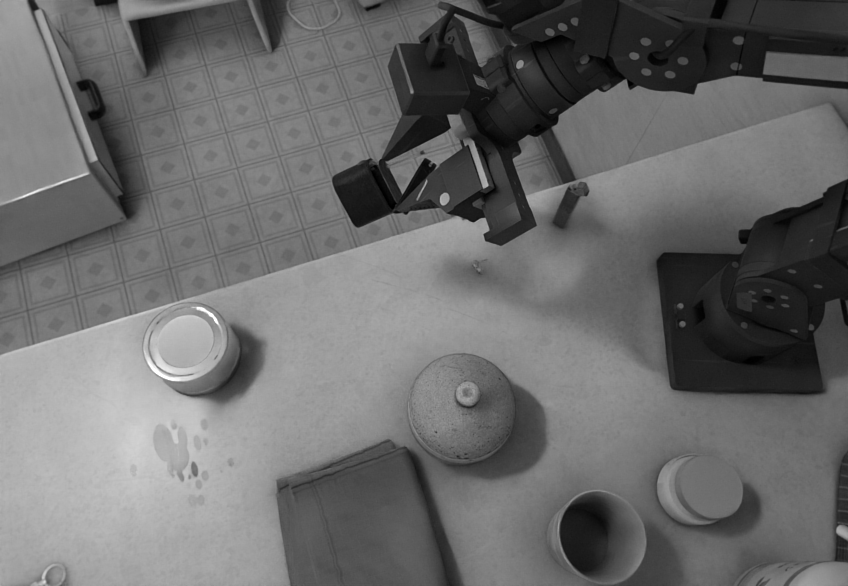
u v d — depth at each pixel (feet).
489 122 1.675
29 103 4.830
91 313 5.080
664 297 2.428
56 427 2.269
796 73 1.301
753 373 2.330
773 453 2.292
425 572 2.047
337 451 2.261
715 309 2.224
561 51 1.554
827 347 2.420
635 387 2.356
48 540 2.153
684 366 2.333
